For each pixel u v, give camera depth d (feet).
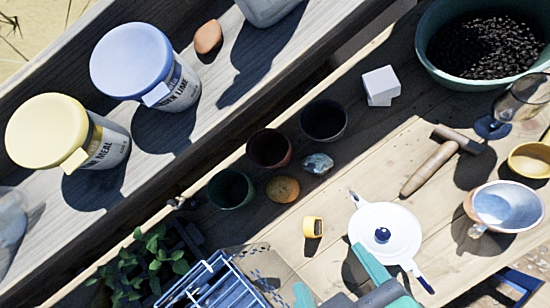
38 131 1.461
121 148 1.644
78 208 1.734
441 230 2.288
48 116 1.464
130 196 1.687
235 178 2.726
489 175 2.277
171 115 1.694
